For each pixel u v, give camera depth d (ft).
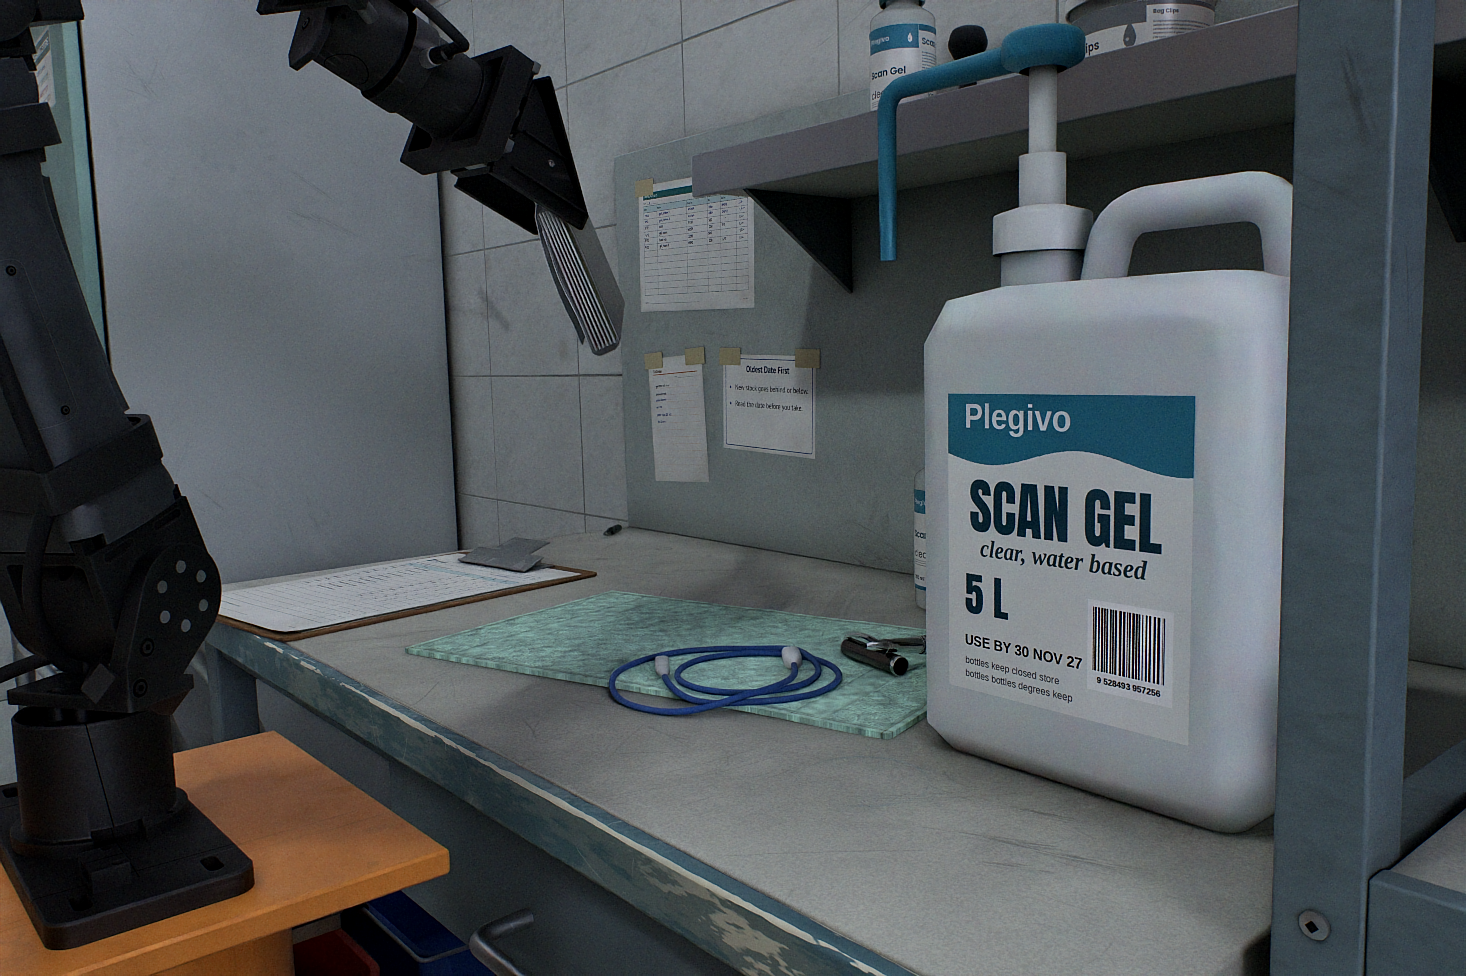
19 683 4.533
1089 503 1.659
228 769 1.974
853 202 3.535
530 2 4.985
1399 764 1.204
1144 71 2.198
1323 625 1.173
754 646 2.583
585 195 4.795
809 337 3.743
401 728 2.230
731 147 3.152
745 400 4.018
